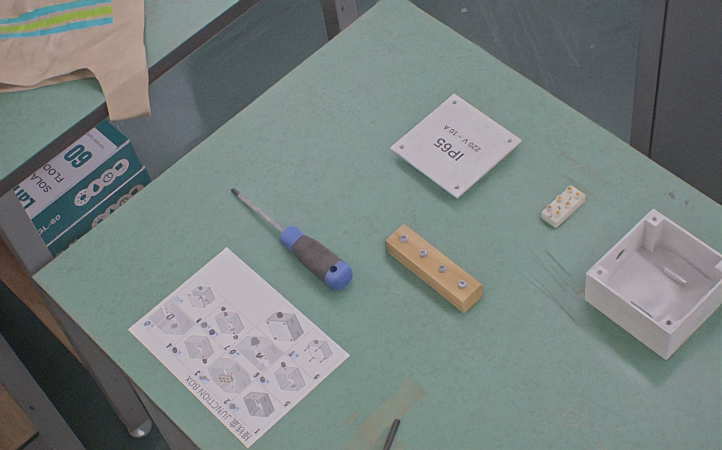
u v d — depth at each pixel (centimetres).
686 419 124.5
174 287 141.4
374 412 129.4
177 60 164.6
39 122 158.4
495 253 138.5
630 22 258.7
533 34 260.2
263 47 268.0
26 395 187.8
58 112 158.9
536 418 126.6
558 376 129.0
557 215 138.2
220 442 129.7
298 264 141.0
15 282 218.1
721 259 128.4
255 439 129.3
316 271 137.3
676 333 125.3
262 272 141.0
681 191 140.0
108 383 201.6
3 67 163.6
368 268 139.5
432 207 143.1
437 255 136.5
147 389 134.4
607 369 128.7
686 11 162.4
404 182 145.6
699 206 138.6
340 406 130.3
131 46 161.5
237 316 138.1
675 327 124.3
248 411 131.2
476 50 155.8
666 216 138.4
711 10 160.3
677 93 175.8
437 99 152.1
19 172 155.6
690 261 133.4
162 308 139.9
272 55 266.4
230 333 136.9
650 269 134.5
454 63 155.1
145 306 140.5
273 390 132.3
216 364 135.0
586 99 248.6
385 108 152.4
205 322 138.2
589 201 140.8
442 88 153.0
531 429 126.0
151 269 143.2
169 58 163.2
